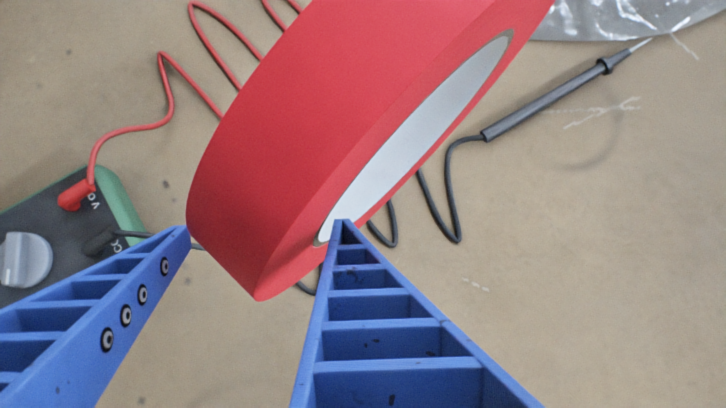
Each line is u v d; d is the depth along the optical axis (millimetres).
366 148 111
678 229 350
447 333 87
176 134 371
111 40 385
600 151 361
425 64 99
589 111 366
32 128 374
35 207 329
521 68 373
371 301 101
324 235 169
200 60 380
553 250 350
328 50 101
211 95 375
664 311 342
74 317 104
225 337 346
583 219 353
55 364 86
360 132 100
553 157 361
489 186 359
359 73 100
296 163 105
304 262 164
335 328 90
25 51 385
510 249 351
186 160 367
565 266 348
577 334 340
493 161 362
